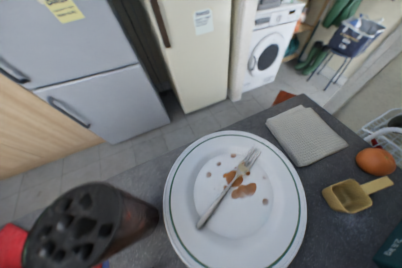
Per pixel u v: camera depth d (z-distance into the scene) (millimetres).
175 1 777
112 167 1238
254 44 1289
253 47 1310
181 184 264
